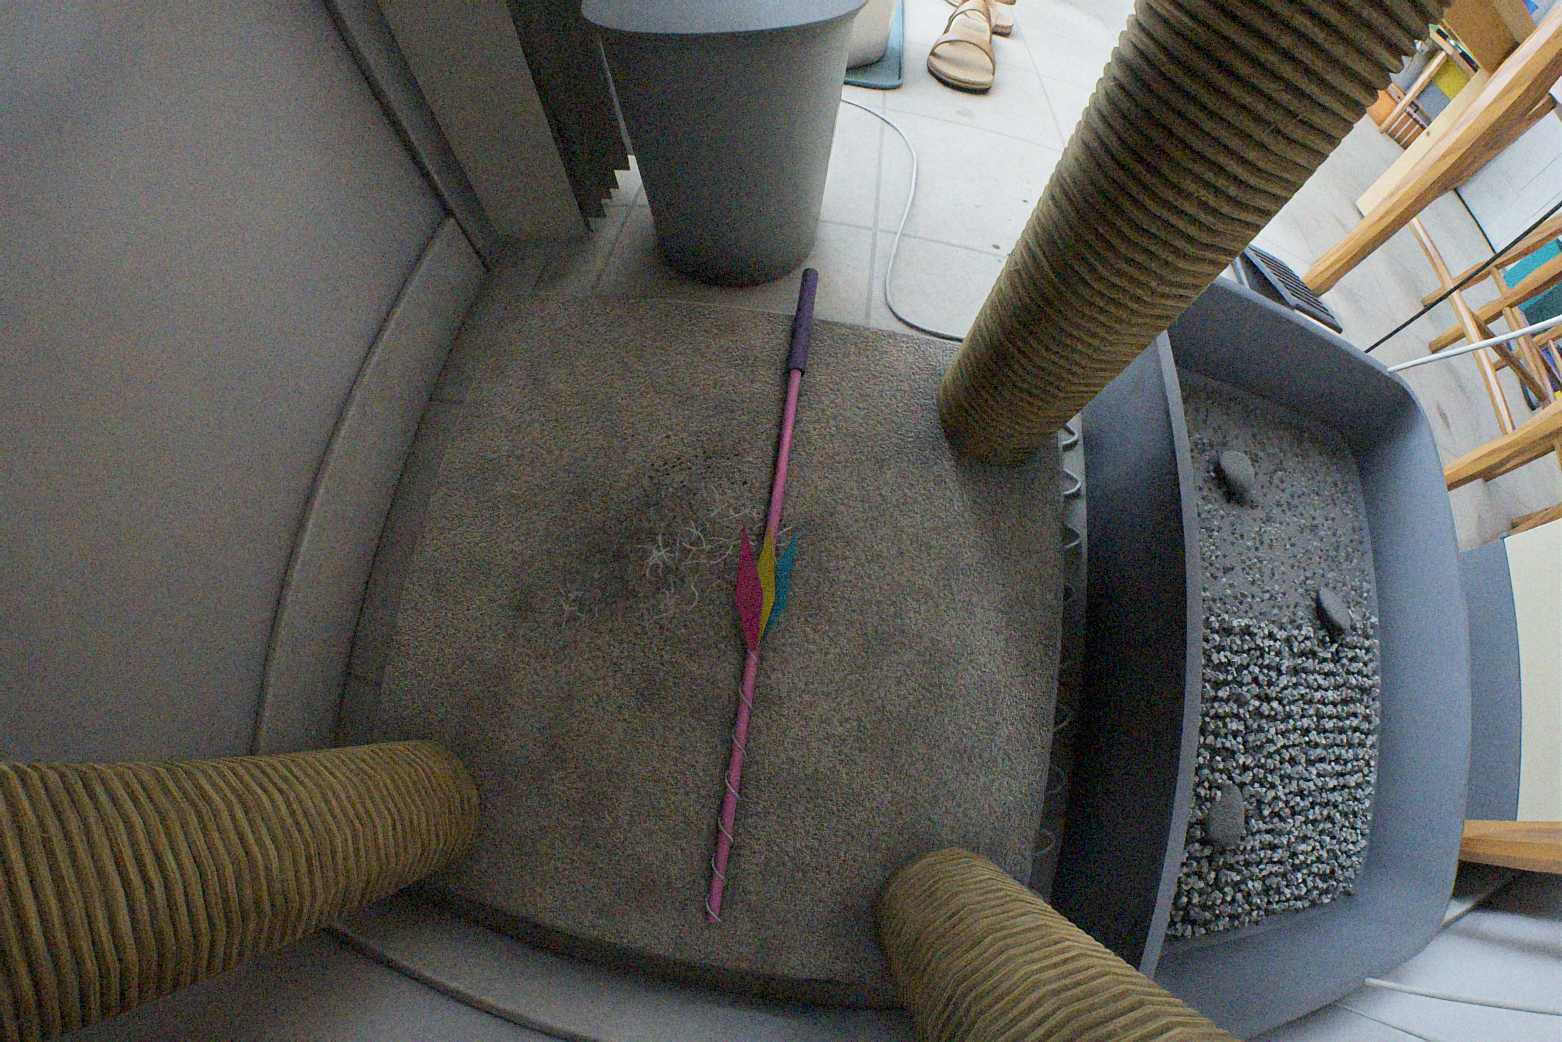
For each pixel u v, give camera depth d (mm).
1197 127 96
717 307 357
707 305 358
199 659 189
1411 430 248
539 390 339
